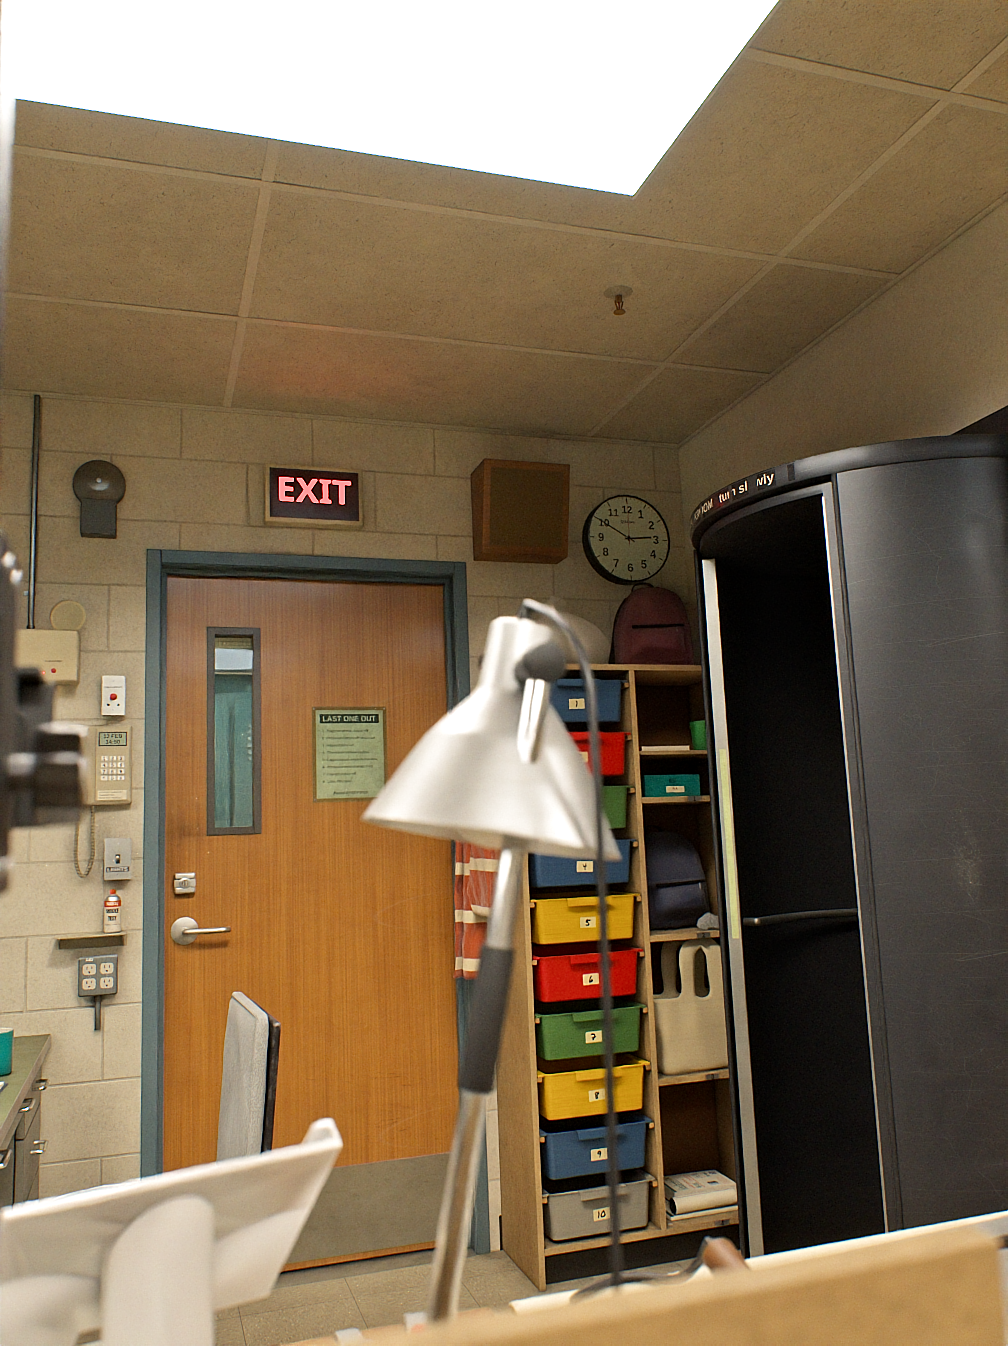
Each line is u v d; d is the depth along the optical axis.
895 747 2.323
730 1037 2.864
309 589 3.501
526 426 3.663
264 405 3.400
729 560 3.079
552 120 1.974
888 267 2.704
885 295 2.821
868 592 2.385
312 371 3.169
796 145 2.202
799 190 2.360
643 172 2.141
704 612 3.079
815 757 3.266
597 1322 0.361
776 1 1.708
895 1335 0.393
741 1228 2.791
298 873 3.350
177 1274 0.601
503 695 0.684
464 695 3.518
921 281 2.689
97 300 2.709
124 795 3.120
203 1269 0.614
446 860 3.500
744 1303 0.377
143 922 3.112
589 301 2.818
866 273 2.721
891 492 2.394
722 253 2.600
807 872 3.199
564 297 2.792
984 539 2.349
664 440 3.847
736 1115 2.836
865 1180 3.089
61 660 3.083
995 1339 0.405
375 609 3.559
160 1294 0.595
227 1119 2.404
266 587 3.459
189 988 3.201
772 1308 0.380
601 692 3.309
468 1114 0.602
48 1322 0.620
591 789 0.675
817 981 3.152
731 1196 3.239
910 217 2.482
